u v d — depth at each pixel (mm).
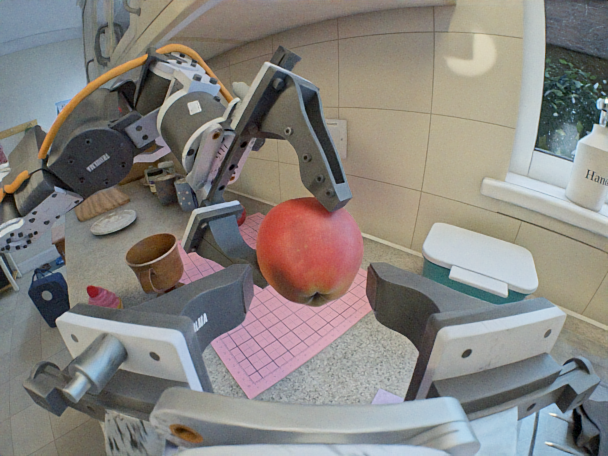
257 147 232
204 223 177
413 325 90
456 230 375
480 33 261
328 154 139
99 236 641
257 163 756
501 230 371
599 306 256
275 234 136
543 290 339
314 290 132
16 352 1046
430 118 387
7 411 669
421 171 440
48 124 1735
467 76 311
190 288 94
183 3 240
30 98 1470
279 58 125
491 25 242
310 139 122
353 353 315
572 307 299
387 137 459
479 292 291
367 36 387
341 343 331
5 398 730
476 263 293
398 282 95
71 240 626
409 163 451
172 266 365
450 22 282
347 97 477
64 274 1919
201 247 196
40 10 879
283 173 697
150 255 404
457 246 333
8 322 1260
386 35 364
